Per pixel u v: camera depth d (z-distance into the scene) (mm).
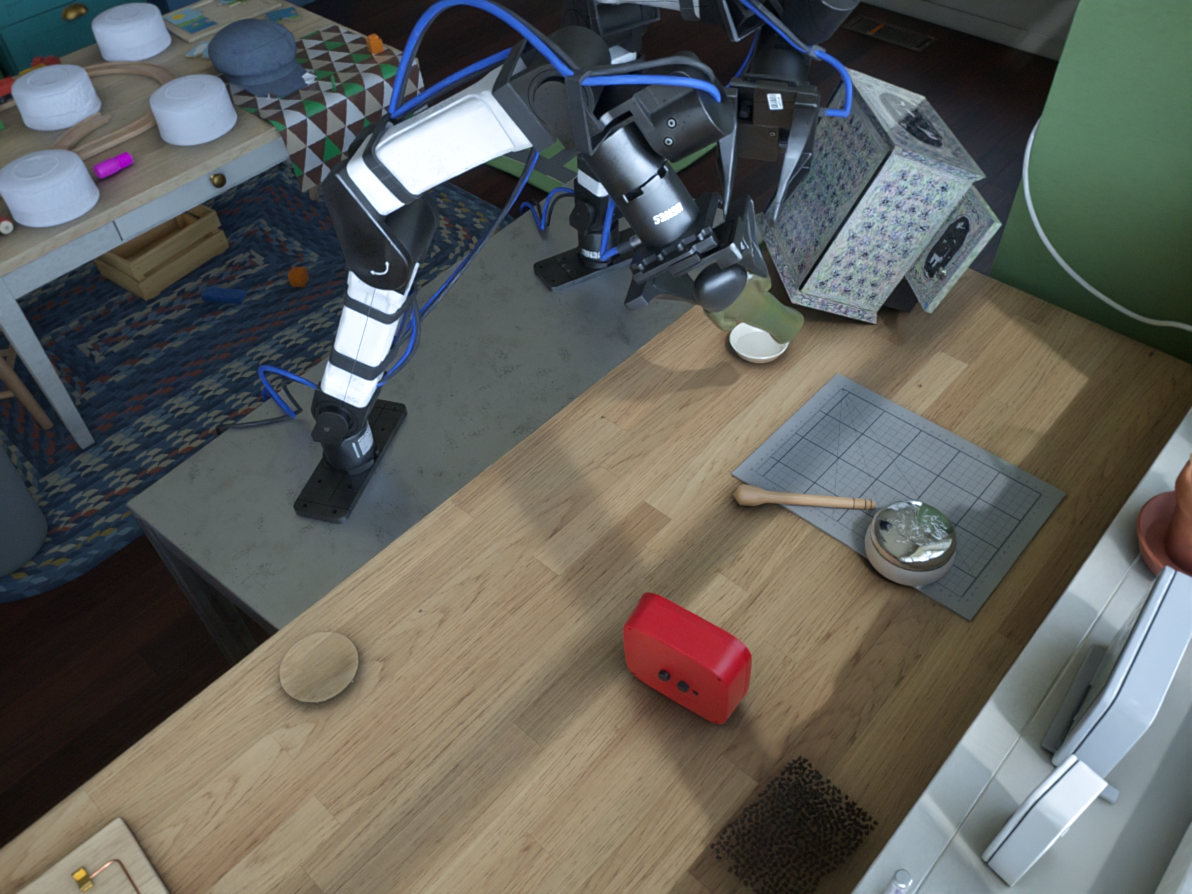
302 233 2840
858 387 1175
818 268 1180
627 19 1138
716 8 946
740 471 1092
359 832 837
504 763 874
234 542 1122
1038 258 1301
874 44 3499
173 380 2431
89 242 2038
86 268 2778
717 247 787
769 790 845
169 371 2454
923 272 1175
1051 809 522
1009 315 1256
